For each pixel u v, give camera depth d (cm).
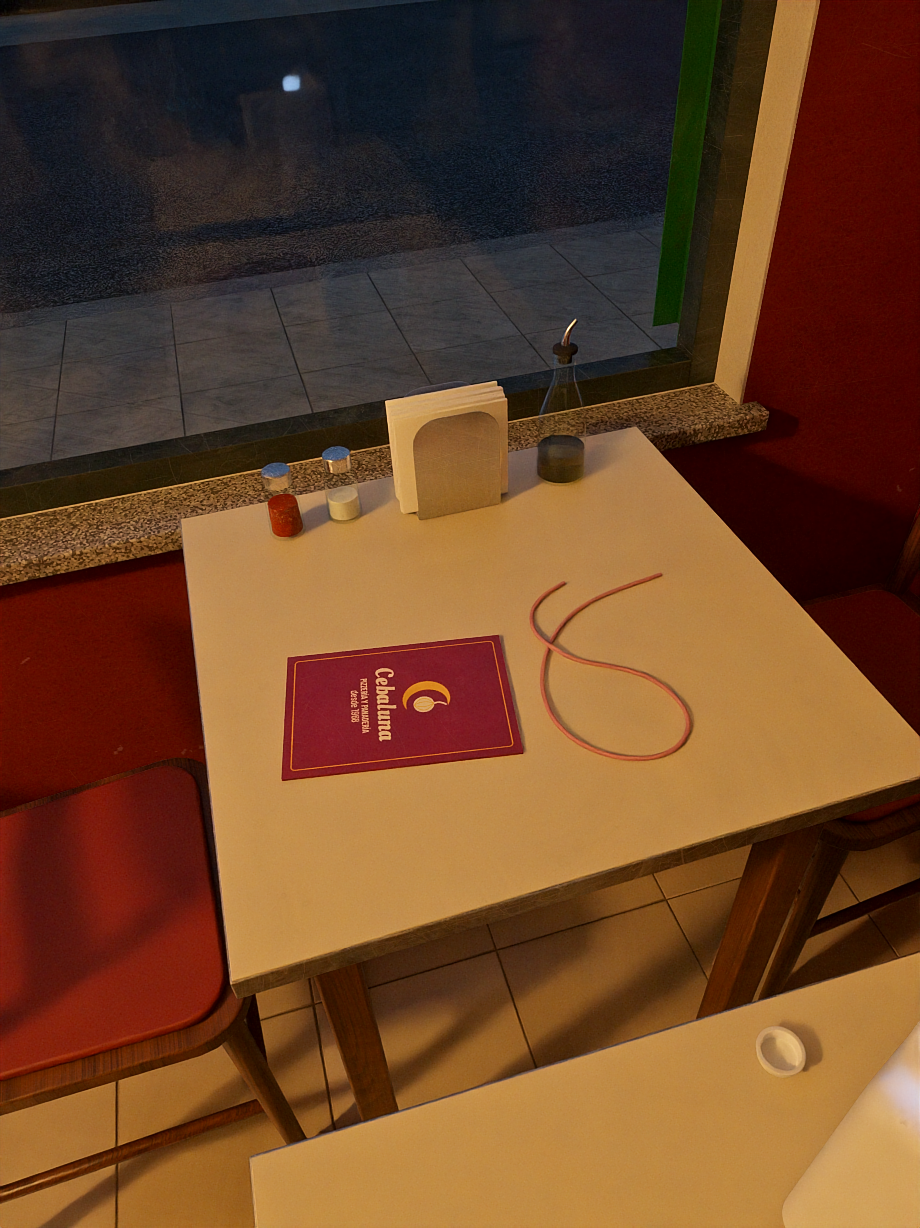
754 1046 57.2
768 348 123.0
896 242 117.5
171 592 121.9
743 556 94.4
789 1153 52.5
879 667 119.6
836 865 106.4
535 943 142.0
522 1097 55.6
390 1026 133.4
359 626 89.3
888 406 136.2
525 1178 52.3
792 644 84.2
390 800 73.1
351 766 75.6
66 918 97.9
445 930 65.9
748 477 137.8
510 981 137.6
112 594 119.5
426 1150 53.7
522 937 142.9
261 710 81.4
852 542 154.6
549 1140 53.7
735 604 88.8
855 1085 55.1
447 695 81.2
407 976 139.3
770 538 148.2
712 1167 52.2
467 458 98.3
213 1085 128.4
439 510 101.9
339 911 65.9
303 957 63.3
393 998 136.6
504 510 103.0
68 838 105.8
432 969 139.9
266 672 85.1
